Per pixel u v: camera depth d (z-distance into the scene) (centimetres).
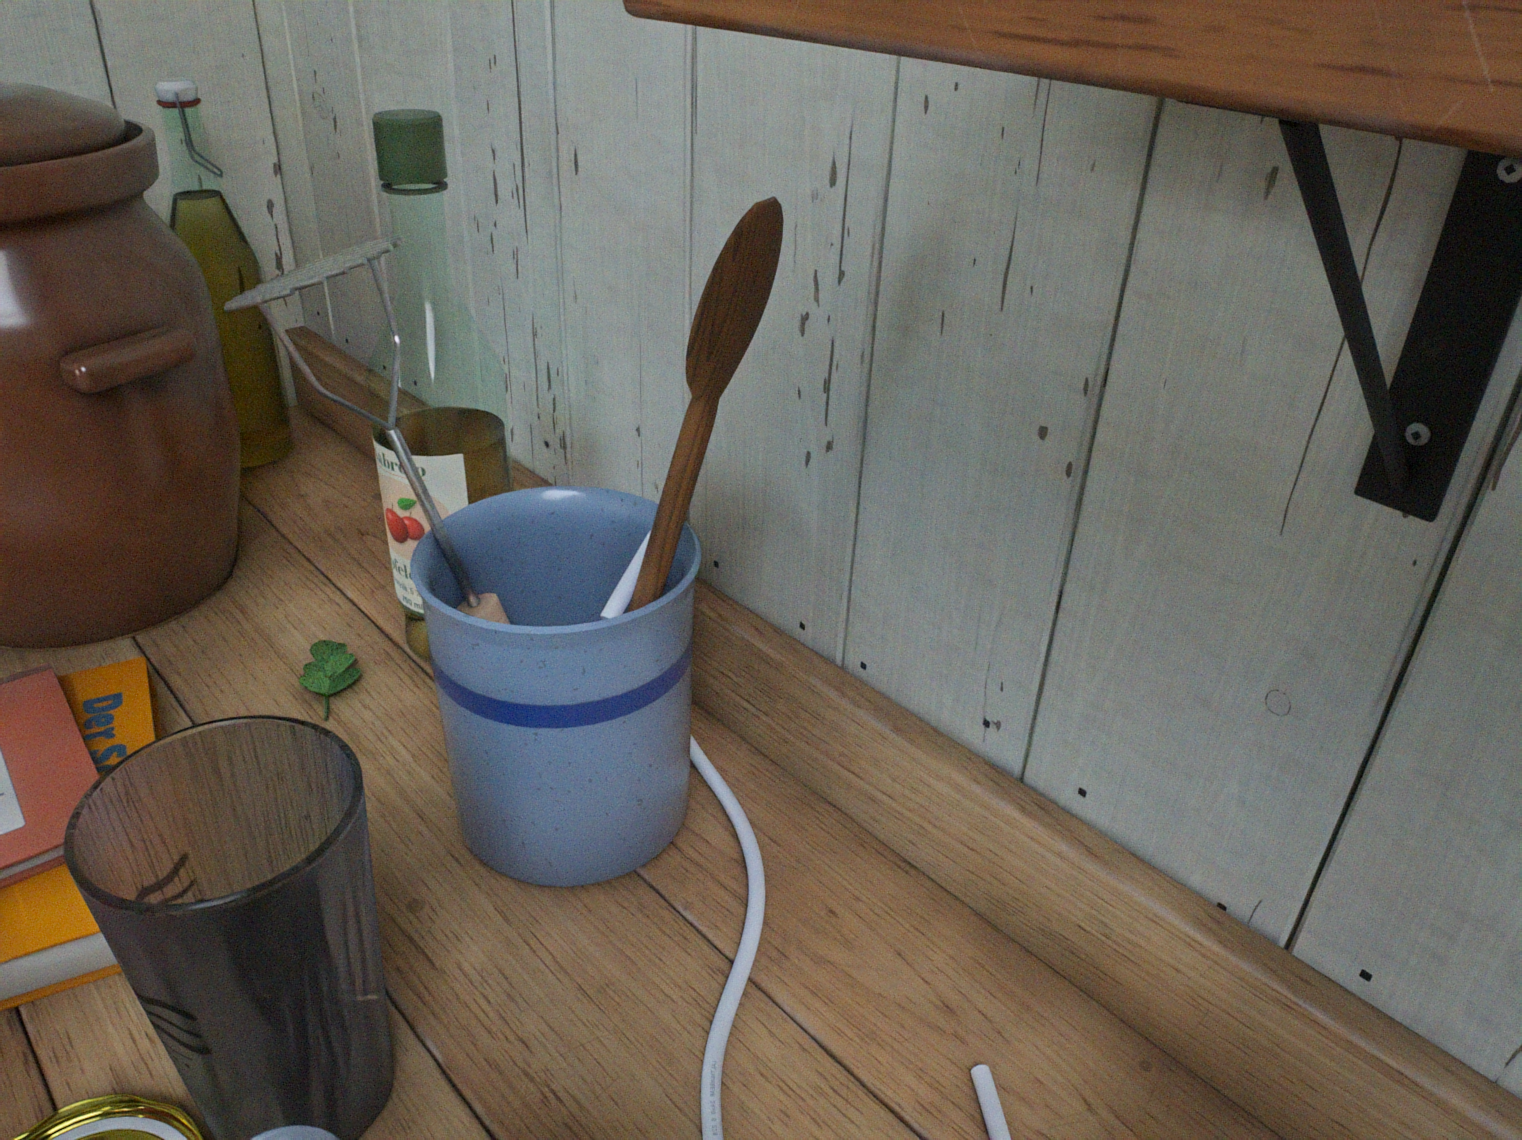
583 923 49.6
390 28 69.3
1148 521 40.1
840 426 50.6
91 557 62.0
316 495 83.6
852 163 45.0
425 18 65.8
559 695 45.0
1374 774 36.7
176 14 80.1
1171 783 43.1
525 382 71.0
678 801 53.0
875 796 53.6
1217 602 39.1
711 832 54.8
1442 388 30.7
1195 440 37.7
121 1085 41.7
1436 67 12.1
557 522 53.8
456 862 52.4
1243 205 33.9
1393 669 35.1
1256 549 37.3
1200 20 13.9
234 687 63.2
